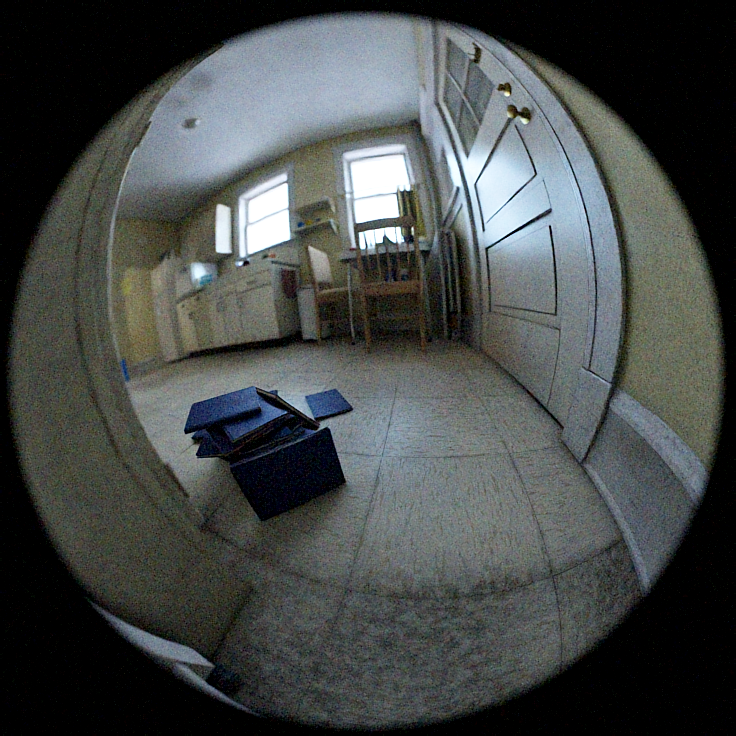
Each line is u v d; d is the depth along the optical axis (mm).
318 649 83
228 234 2132
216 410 396
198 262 2122
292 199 1913
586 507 176
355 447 497
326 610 144
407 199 1633
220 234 1992
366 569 209
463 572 177
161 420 651
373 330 2311
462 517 271
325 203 1786
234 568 184
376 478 393
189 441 520
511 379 754
